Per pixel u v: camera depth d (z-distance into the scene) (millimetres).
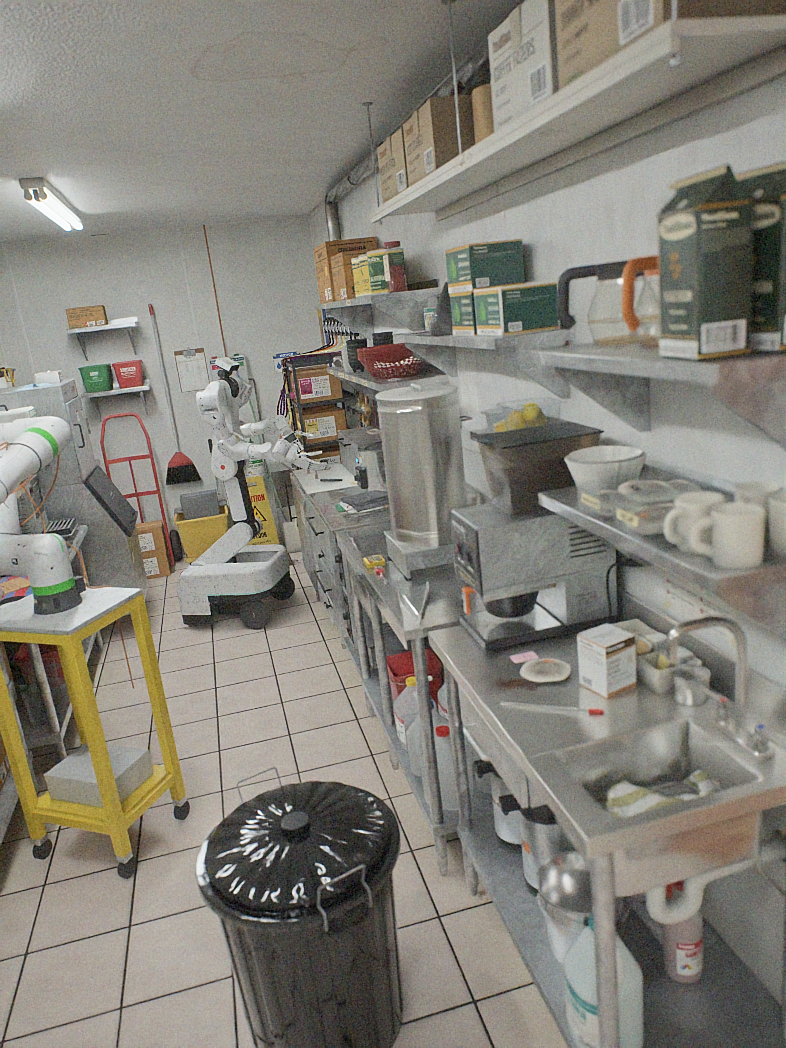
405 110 3041
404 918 2339
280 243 5949
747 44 1204
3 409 4267
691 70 1323
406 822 2767
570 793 1429
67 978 2265
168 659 4367
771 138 1324
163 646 4553
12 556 2524
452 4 1989
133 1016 2113
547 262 2217
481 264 2257
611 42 1319
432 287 3264
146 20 1860
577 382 1771
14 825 3019
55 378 4556
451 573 2630
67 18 1794
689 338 1233
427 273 3330
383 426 2602
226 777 3171
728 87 1369
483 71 2274
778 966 1715
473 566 1982
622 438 1979
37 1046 2057
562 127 1681
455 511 2088
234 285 5943
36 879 2699
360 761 3171
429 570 2684
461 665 1970
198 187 4202
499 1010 2004
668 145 1596
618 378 1793
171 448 6122
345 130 3262
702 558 1338
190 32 1969
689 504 1342
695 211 1156
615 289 1591
